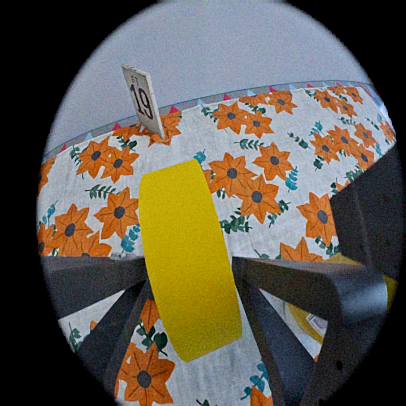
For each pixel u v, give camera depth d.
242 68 0.287
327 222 0.219
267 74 0.312
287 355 0.058
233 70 0.284
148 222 0.078
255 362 0.156
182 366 0.152
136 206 0.213
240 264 0.092
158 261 0.073
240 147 0.260
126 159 0.241
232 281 0.079
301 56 0.300
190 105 0.294
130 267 0.065
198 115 0.281
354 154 0.273
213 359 0.156
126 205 0.213
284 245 0.204
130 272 0.065
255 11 0.216
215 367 0.153
